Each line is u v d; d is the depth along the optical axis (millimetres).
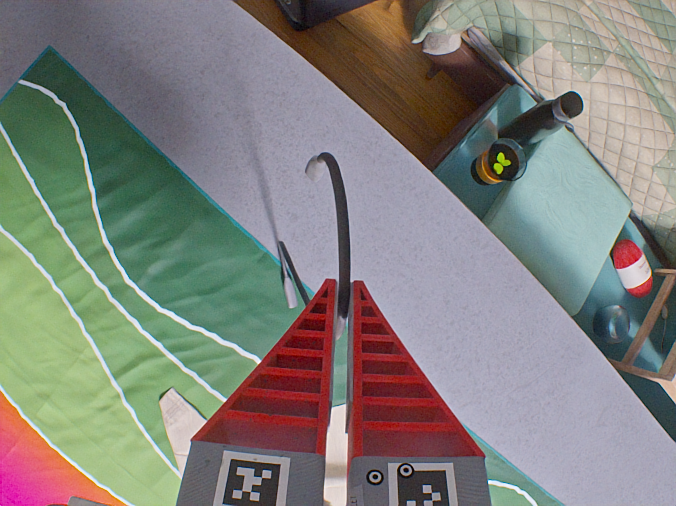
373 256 490
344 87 1338
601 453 527
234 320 461
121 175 451
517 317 514
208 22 477
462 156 880
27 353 419
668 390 708
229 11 482
